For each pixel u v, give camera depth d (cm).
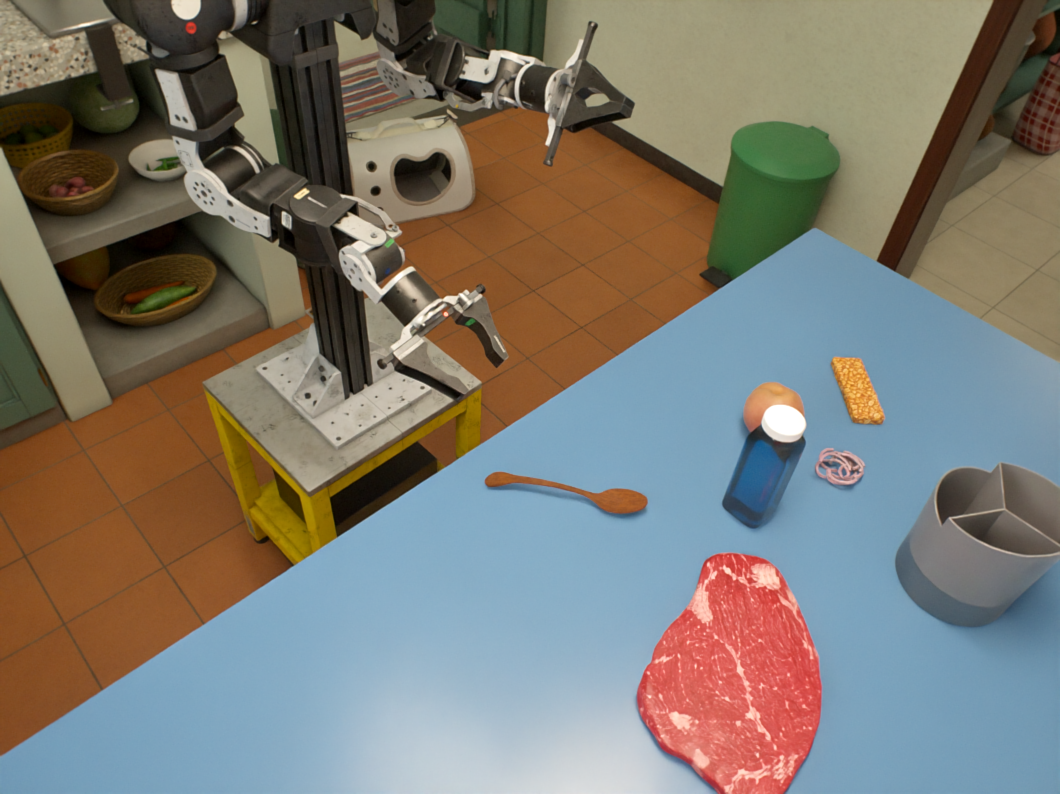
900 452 111.5
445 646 88.0
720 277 244.3
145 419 199.2
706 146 273.6
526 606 91.9
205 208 103.3
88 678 155.8
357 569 93.5
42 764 77.3
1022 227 284.0
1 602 164.9
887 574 98.1
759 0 235.9
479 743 81.4
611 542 98.4
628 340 230.7
